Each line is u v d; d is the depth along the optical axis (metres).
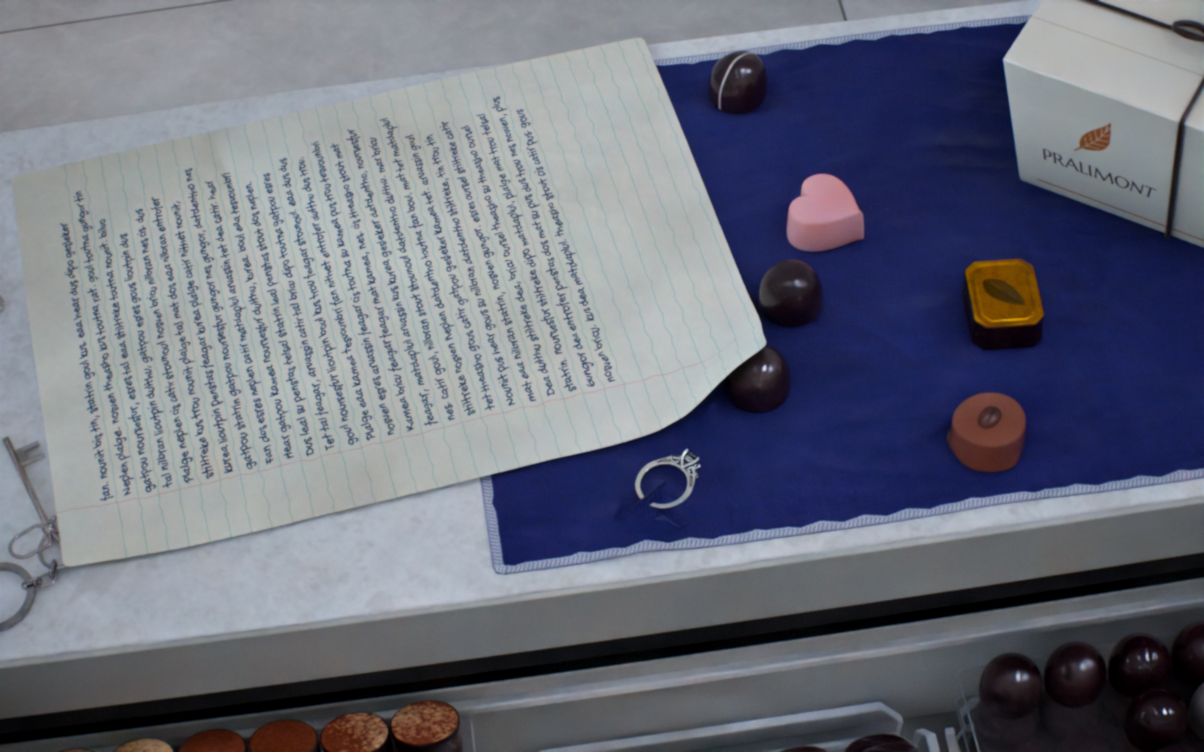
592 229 0.984
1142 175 0.947
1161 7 0.952
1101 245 0.968
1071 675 0.934
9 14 2.423
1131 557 0.907
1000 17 1.059
